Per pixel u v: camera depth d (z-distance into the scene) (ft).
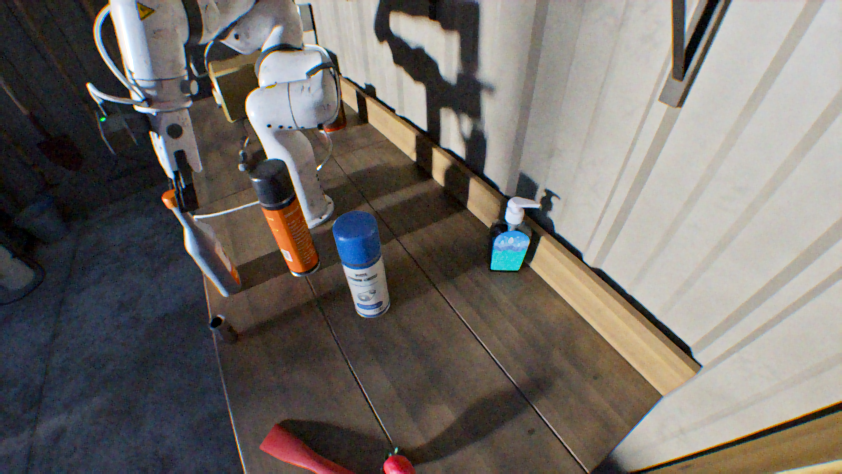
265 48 2.098
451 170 2.543
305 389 1.616
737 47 0.848
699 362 1.344
